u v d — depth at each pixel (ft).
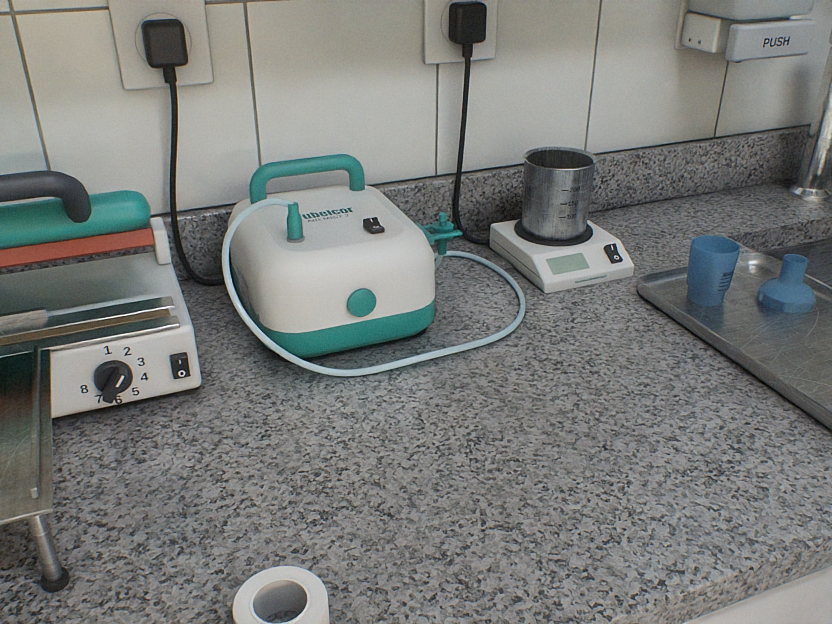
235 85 2.551
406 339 2.382
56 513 1.732
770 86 3.409
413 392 2.138
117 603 1.518
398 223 2.344
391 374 2.215
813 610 1.898
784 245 3.212
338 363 2.265
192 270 2.670
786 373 2.195
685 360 2.279
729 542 1.657
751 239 3.122
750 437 1.966
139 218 1.924
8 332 1.967
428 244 2.314
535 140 3.078
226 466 1.870
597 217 3.233
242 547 1.644
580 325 2.456
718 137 3.446
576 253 2.717
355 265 2.175
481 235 3.071
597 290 2.664
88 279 2.253
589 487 1.806
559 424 2.013
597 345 2.352
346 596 1.533
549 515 1.727
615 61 3.055
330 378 2.197
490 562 1.608
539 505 1.754
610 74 3.073
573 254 2.712
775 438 1.963
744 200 3.402
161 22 2.304
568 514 1.729
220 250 2.729
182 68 2.445
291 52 2.570
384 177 2.900
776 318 2.468
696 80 3.244
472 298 2.613
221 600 1.524
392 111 2.796
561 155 2.841
